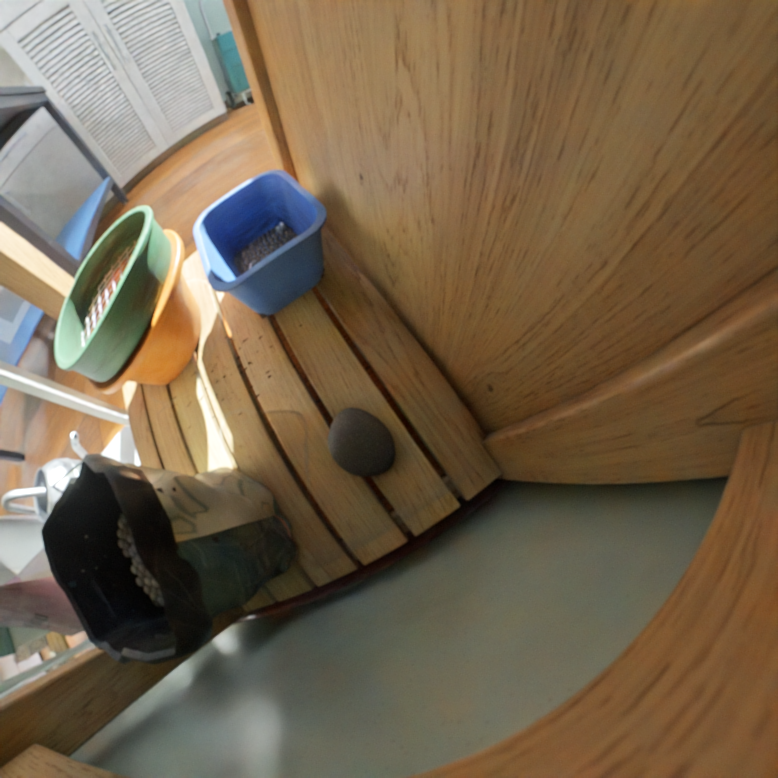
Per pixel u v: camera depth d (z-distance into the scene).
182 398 0.316
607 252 0.073
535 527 0.181
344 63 0.096
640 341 0.078
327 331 0.335
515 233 0.114
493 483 0.357
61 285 0.172
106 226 0.774
